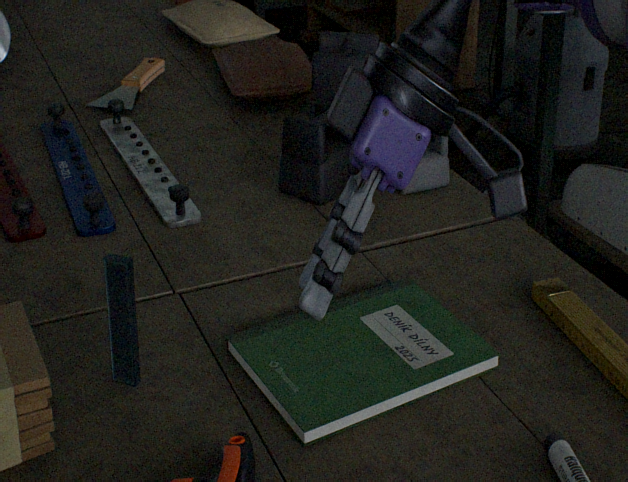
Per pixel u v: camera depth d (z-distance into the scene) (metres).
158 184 1.200
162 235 1.099
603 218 2.668
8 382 0.738
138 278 1.014
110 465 0.762
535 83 3.463
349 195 0.696
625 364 0.857
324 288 0.654
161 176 1.221
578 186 2.755
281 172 1.187
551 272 1.036
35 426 0.762
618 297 0.993
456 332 0.907
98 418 0.813
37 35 1.770
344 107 0.647
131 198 1.181
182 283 1.007
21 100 1.473
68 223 1.121
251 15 1.720
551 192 3.401
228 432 0.799
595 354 0.883
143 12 1.914
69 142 1.311
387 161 0.638
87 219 1.115
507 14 3.954
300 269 1.035
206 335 0.923
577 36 3.396
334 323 0.918
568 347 0.913
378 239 1.097
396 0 4.051
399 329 0.910
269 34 1.694
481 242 1.094
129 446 0.782
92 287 0.998
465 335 0.902
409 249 1.077
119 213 1.145
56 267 1.033
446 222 1.136
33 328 0.930
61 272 1.023
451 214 1.154
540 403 0.838
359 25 4.538
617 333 0.935
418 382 0.838
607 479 0.756
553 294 0.959
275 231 1.110
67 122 1.377
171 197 1.117
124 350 0.843
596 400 0.843
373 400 0.815
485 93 4.285
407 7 4.076
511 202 0.661
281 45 1.544
